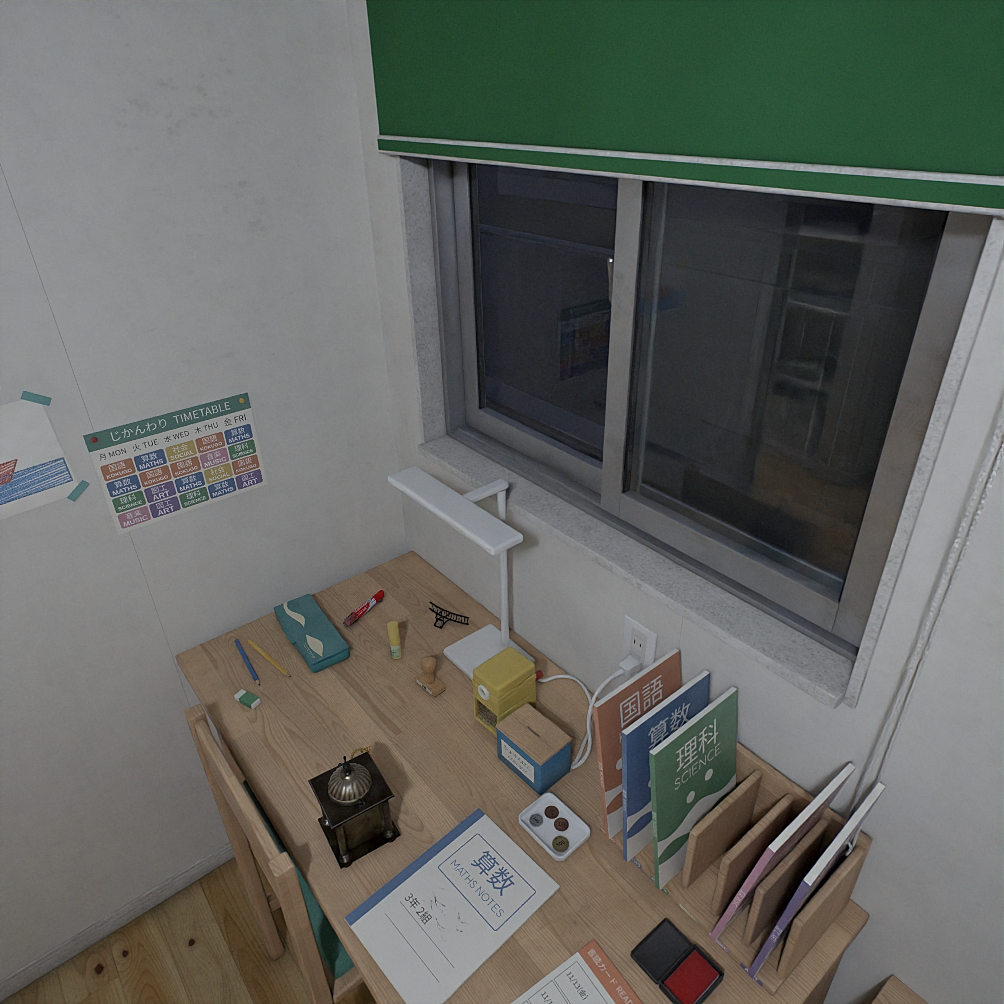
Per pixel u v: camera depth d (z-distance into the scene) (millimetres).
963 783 828
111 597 1402
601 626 1287
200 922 1733
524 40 945
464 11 1014
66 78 1054
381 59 1203
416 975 949
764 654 967
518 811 1162
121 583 1403
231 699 1391
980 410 681
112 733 1518
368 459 1663
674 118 811
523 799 1182
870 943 1031
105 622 1414
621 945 980
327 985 1176
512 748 1199
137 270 1210
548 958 968
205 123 1189
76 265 1152
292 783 1220
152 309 1248
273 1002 1578
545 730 1201
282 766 1251
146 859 1706
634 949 967
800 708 983
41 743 1427
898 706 861
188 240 1242
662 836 996
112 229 1164
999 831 813
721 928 944
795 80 695
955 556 746
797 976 942
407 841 1121
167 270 1239
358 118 1345
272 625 1578
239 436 1437
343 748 1281
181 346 1302
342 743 1291
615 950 975
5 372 1147
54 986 1619
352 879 1070
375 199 1398
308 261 1391
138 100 1120
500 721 1221
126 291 1211
